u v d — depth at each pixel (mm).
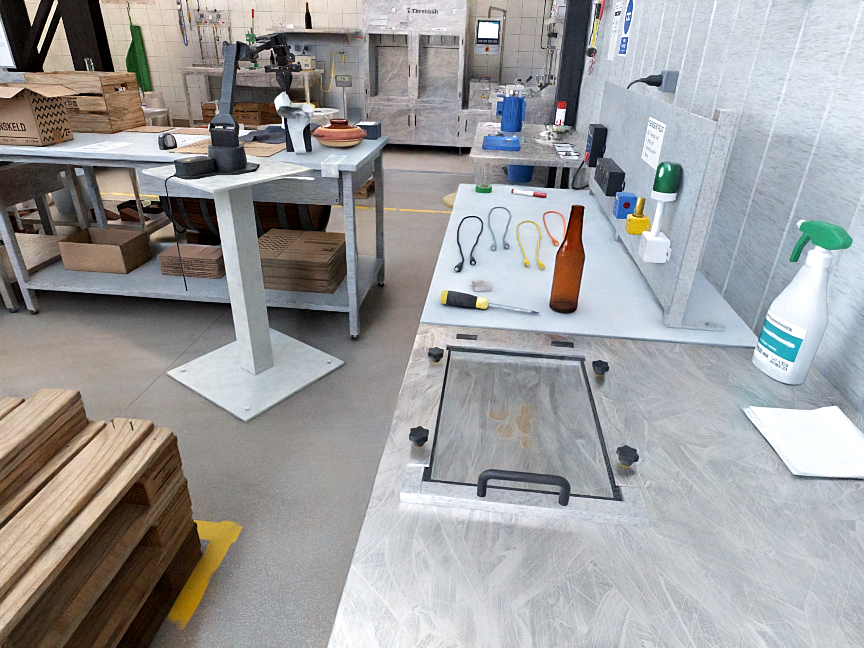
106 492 1167
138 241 2916
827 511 681
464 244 1539
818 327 881
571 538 635
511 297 1228
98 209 3203
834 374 984
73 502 1111
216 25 7189
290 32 7498
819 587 585
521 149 3144
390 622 538
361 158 2345
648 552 620
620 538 636
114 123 2757
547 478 644
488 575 588
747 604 565
